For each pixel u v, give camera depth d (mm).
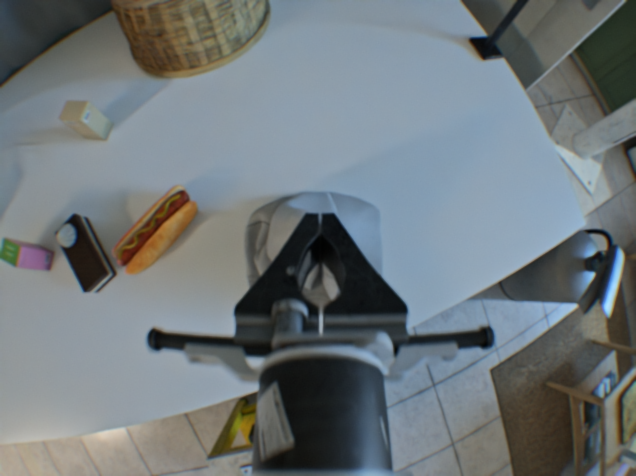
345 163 476
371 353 124
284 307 134
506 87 520
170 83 482
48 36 469
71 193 446
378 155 481
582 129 1363
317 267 325
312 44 505
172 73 467
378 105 493
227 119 476
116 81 478
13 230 429
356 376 111
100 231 441
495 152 496
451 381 1155
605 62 1192
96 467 1002
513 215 482
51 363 404
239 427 892
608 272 486
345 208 444
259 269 433
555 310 1219
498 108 510
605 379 1007
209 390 420
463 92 509
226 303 439
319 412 98
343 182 472
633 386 758
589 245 614
